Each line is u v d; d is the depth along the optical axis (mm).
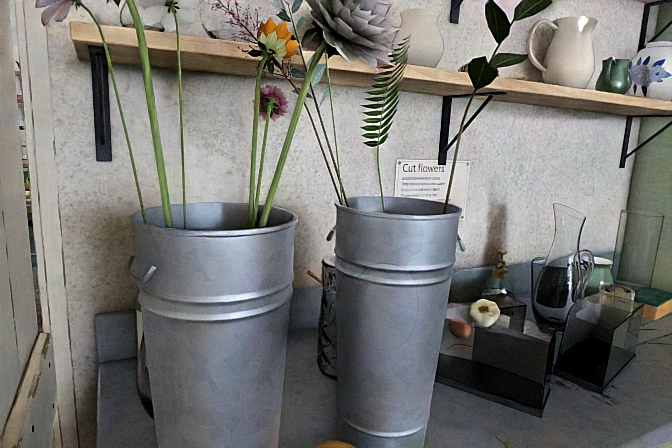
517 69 1152
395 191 1052
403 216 503
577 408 742
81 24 551
